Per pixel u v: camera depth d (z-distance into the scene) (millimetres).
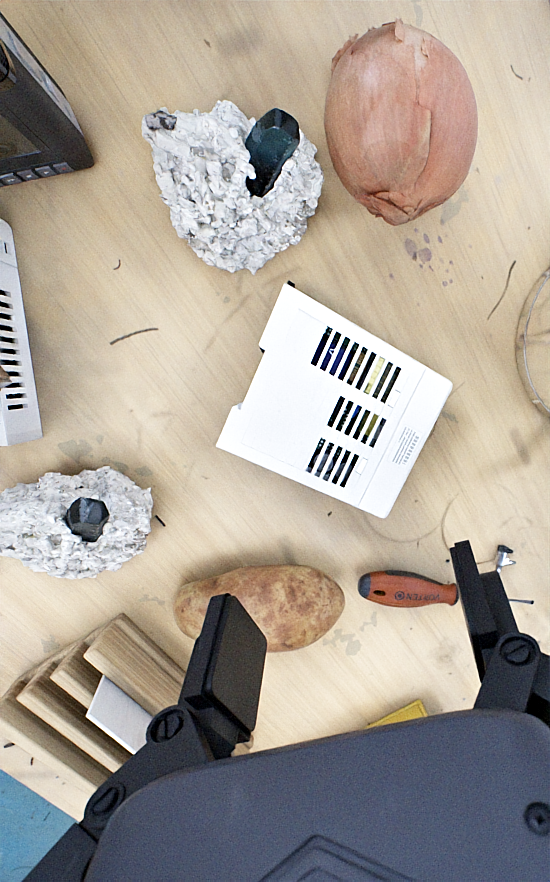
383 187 227
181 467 289
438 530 349
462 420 327
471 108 216
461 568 145
